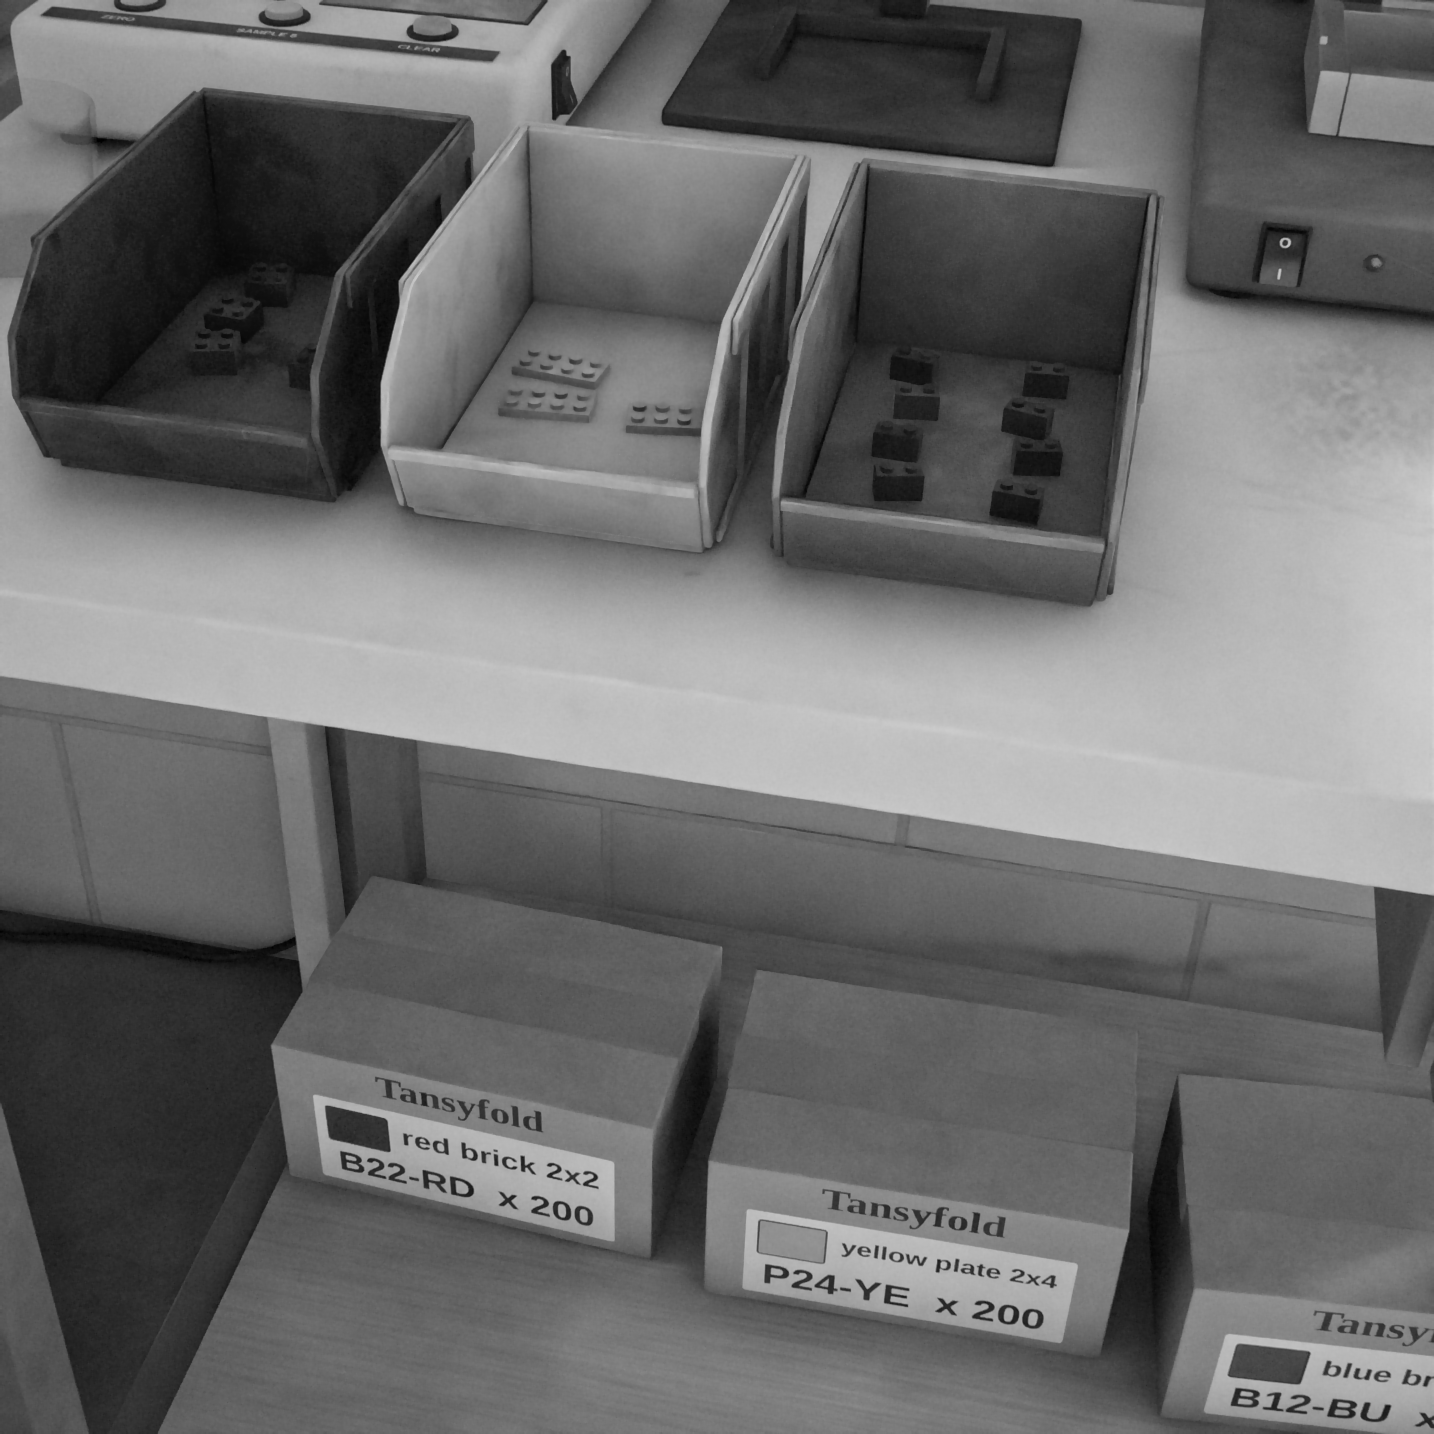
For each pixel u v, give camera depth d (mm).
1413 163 839
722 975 1491
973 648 641
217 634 643
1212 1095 1252
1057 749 605
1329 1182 1201
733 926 1644
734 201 761
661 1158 1262
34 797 1717
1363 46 911
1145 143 964
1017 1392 1224
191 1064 1673
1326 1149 1221
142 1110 1633
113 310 733
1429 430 758
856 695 621
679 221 770
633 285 789
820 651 638
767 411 735
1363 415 765
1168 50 1062
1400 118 849
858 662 634
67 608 649
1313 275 817
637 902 1650
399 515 692
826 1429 1201
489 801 1618
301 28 886
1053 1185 1194
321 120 775
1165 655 641
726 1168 1202
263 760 1640
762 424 728
